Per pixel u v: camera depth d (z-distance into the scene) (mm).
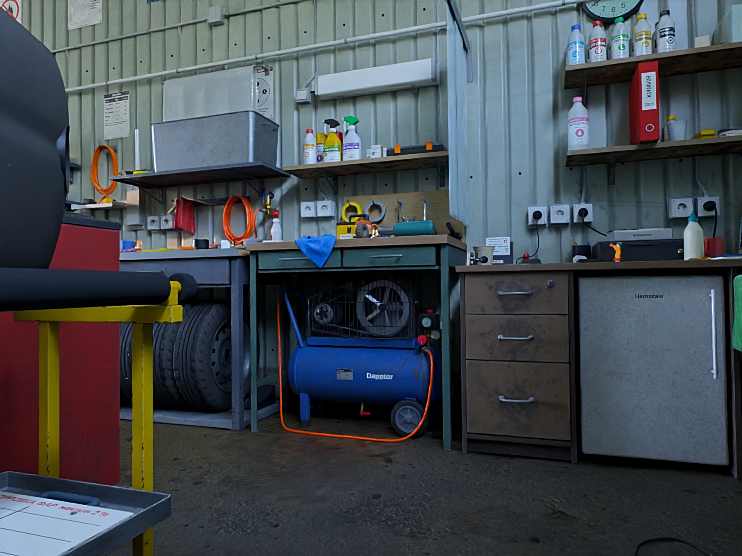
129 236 3355
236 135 2740
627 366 1907
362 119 2843
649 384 1882
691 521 1478
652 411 1877
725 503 1596
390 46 2799
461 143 2677
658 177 2368
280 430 2471
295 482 1809
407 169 2729
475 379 2057
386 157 2540
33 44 700
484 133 2639
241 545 1371
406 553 1320
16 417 1182
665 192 2368
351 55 2877
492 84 2618
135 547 905
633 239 2101
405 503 1624
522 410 1996
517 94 2578
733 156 2274
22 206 670
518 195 2568
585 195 2452
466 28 2666
